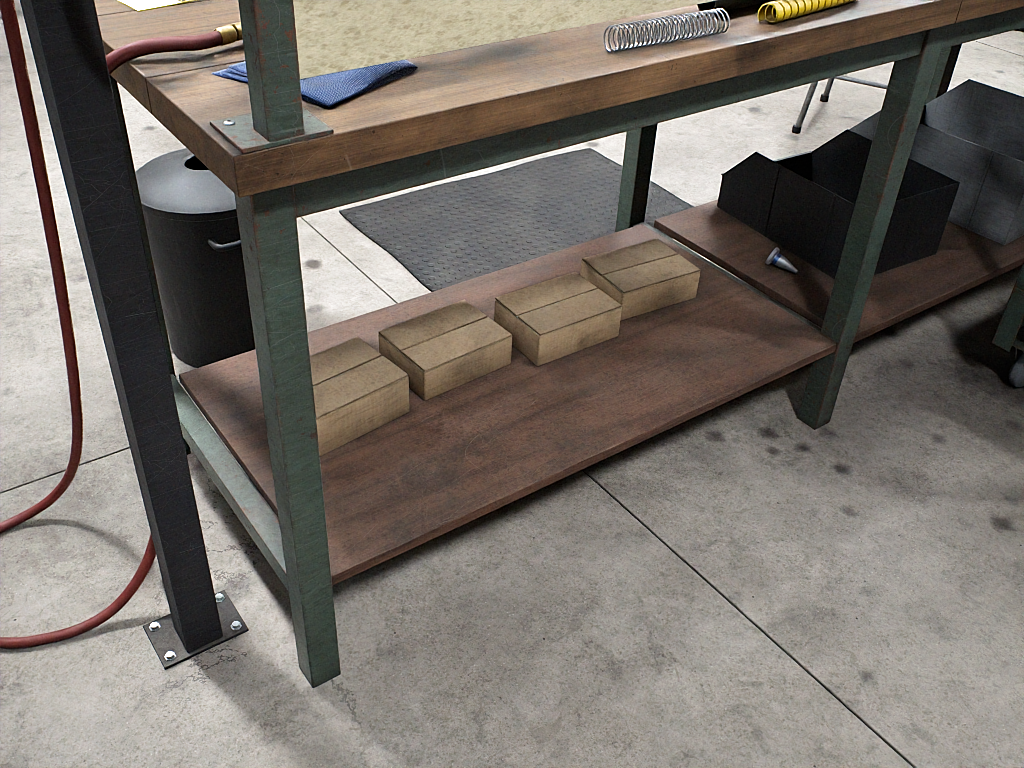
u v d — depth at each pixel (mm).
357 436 1684
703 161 3191
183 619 1532
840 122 3505
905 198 2107
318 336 1926
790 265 2188
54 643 1591
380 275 2545
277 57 948
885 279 2188
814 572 1778
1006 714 1553
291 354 1180
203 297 2058
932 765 1476
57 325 2308
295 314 1153
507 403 1779
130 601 1665
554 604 1695
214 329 2110
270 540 1516
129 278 1189
